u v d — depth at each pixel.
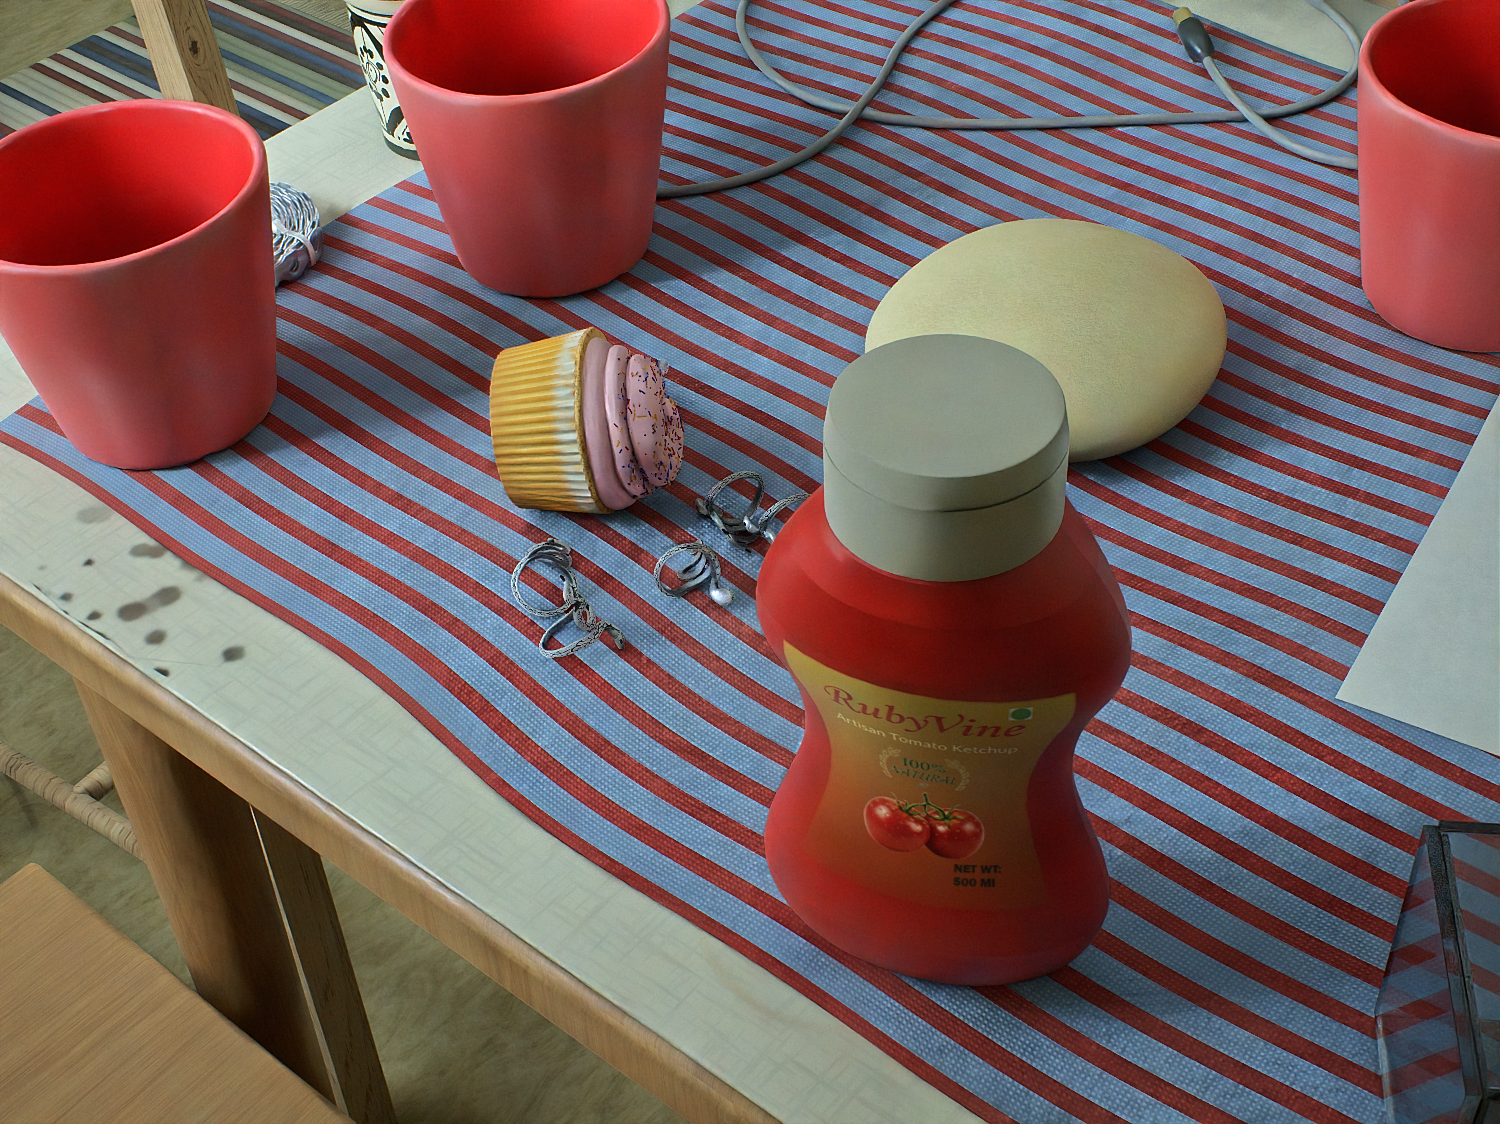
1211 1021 0.540
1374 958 0.553
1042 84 0.901
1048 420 0.439
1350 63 0.903
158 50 1.441
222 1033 0.952
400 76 0.738
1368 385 0.735
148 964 0.984
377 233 0.837
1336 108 0.873
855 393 0.449
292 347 0.782
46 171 0.729
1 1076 0.941
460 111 0.727
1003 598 0.447
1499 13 0.748
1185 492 0.696
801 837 0.532
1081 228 0.746
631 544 0.690
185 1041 0.950
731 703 0.634
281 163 0.883
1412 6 0.741
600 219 0.772
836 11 0.958
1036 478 0.434
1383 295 0.752
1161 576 0.667
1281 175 0.838
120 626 0.673
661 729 0.626
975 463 0.429
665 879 0.583
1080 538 0.462
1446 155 0.684
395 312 0.796
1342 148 0.851
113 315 0.669
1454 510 0.683
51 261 0.740
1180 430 0.721
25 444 0.745
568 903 0.580
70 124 0.728
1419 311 0.740
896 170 0.855
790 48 0.934
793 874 0.538
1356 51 0.902
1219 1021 0.540
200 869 0.923
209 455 0.735
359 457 0.731
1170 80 0.898
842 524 0.451
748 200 0.843
